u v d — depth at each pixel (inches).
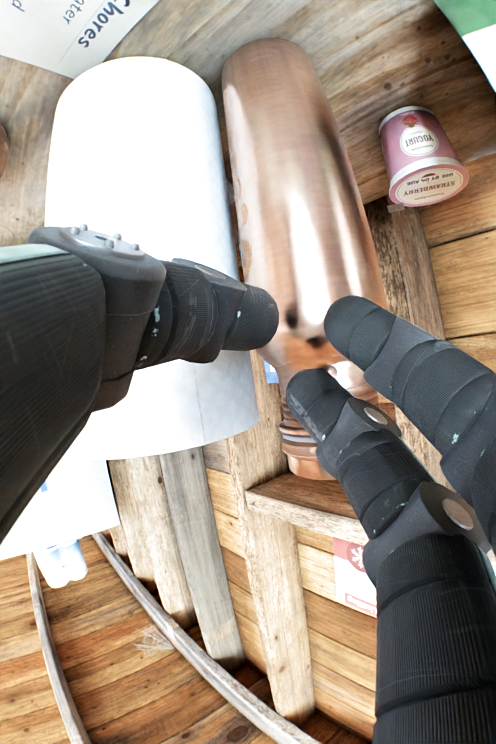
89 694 33.71
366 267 5.23
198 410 5.60
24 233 11.71
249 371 7.04
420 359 2.86
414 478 2.74
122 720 29.44
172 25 4.43
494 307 15.55
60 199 5.28
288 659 28.04
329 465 3.77
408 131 7.62
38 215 10.76
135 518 65.49
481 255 15.61
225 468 38.62
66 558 49.96
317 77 5.58
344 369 5.46
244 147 5.53
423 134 7.40
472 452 2.06
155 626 53.44
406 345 3.15
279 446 29.62
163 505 53.70
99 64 4.96
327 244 5.02
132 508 65.37
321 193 5.04
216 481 40.74
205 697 35.35
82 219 5.10
